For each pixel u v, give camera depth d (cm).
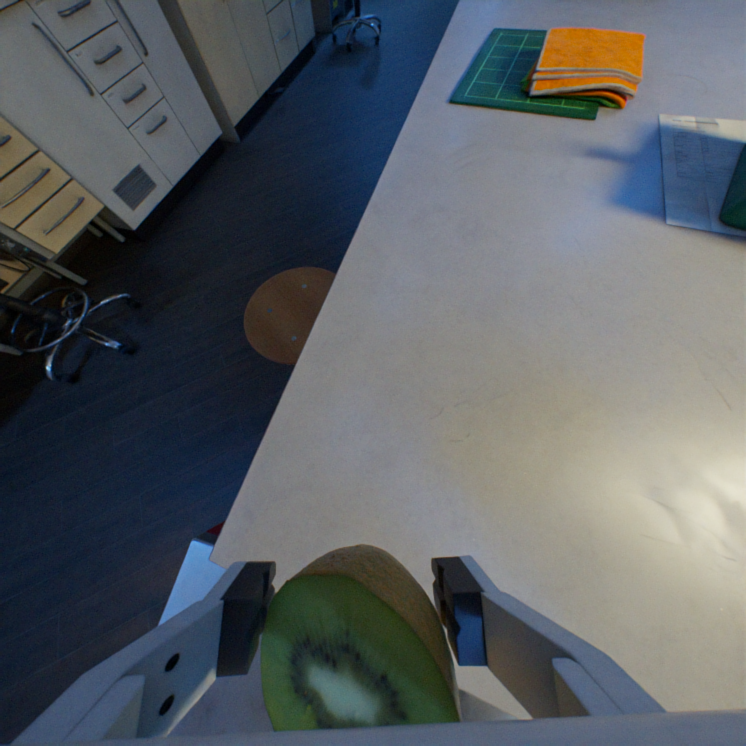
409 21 247.0
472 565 6.7
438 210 25.4
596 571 13.4
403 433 17.1
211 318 121.7
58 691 72.5
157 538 86.0
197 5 132.0
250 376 107.4
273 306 57.3
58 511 92.2
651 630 12.4
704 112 28.0
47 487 96.0
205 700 15.3
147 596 79.7
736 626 12.2
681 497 14.4
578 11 41.1
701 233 21.5
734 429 15.5
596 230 22.6
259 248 138.1
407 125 32.0
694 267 20.3
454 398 17.7
